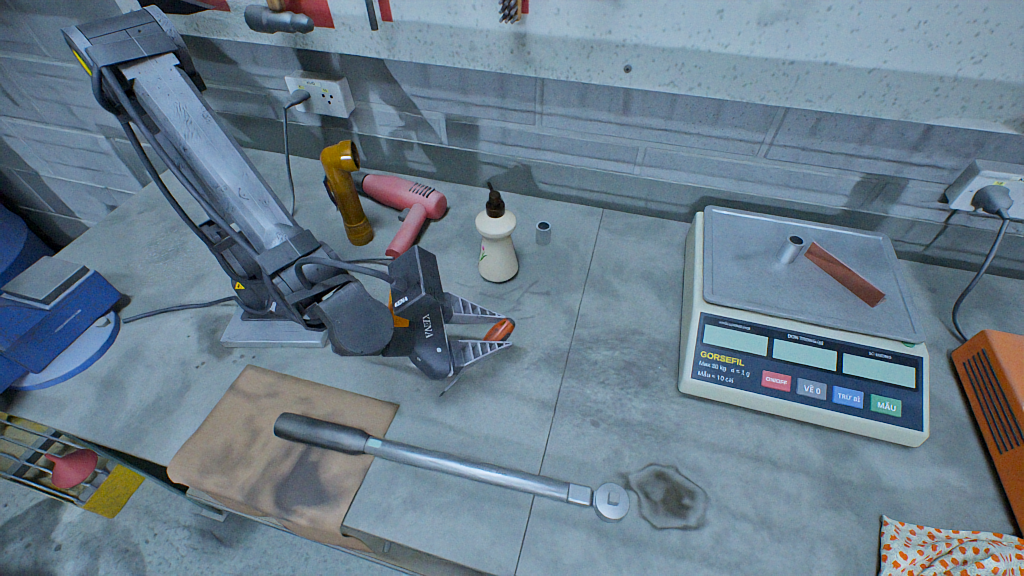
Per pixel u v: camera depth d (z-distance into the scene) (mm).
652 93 757
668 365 702
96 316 737
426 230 908
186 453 610
